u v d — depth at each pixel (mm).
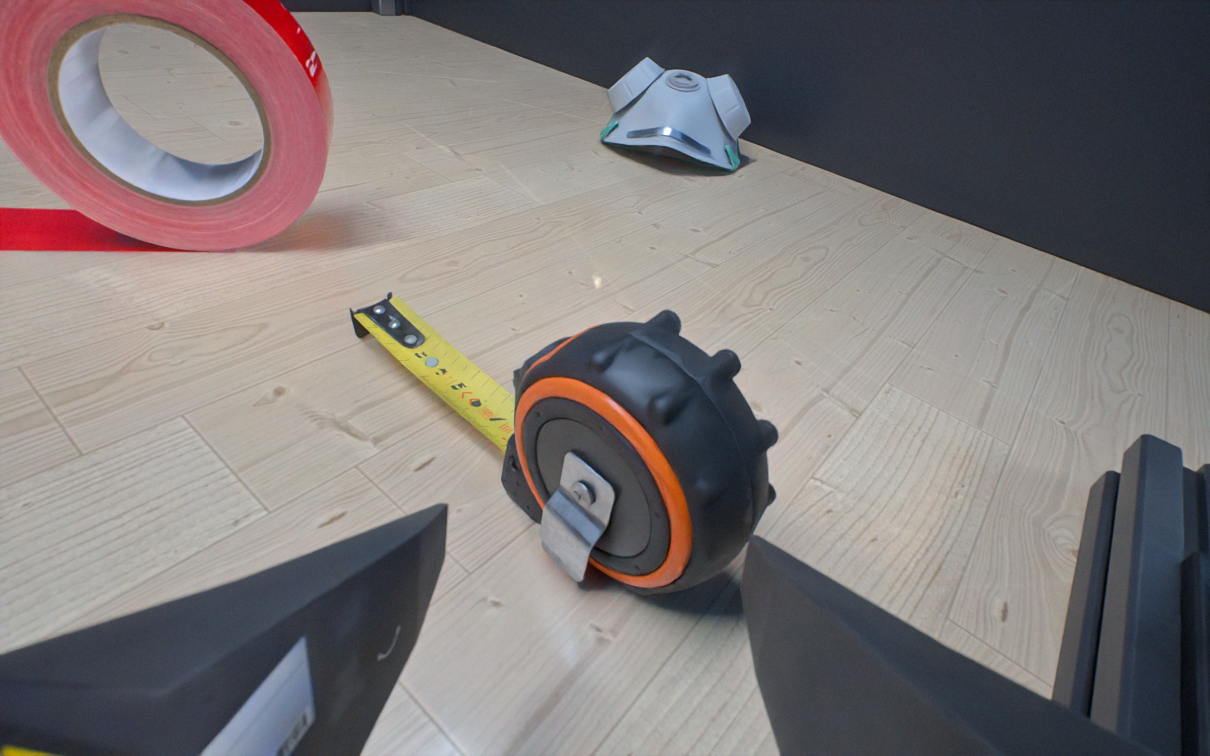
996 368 278
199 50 469
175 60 441
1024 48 371
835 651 70
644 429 121
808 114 467
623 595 157
